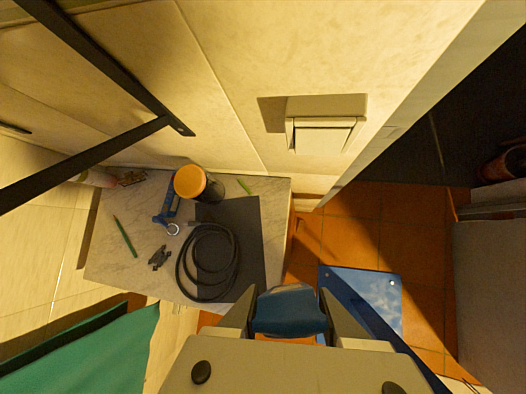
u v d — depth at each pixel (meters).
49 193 0.468
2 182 0.393
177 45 0.130
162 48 0.134
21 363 0.412
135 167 0.542
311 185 0.488
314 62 0.129
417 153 1.142
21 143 0.414
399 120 0.236
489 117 1.085
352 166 0.415
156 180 0.512
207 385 0.055
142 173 0.495
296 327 0.095
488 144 1.068
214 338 0.070
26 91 0.212
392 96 0.151
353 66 0.129
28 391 0.394
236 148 0.302
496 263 0.801
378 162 1.184
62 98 0.218
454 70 0.161
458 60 0.152
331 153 0.199
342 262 1.154
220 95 0.177
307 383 0.054
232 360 0.062
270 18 0.105
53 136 0.358
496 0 0.113
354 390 0.052
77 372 0.484
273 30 0.112
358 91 0.150
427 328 1.017
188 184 0.358
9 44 0.148
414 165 1.137
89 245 0.571
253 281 0.416
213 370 0.059
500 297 0.779
